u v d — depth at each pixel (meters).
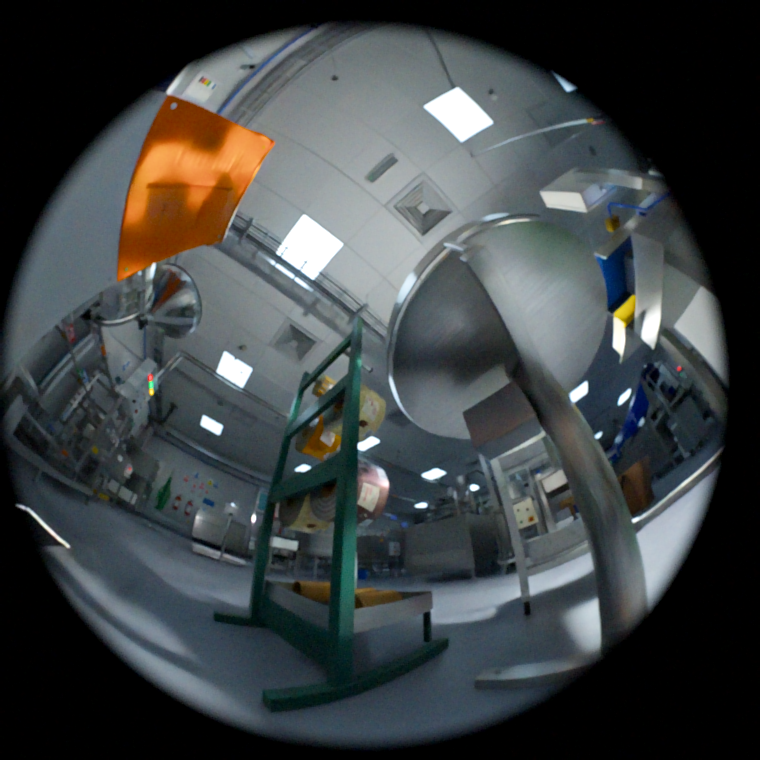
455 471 5.895
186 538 3.200
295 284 2.303
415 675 0.170
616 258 0.245
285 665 0.192
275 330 2.737
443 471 5.841
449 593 1.086
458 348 0.482
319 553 2.702
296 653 0.268
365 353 3.004
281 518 0.745
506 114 0.619
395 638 0.418
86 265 0.107
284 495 0.720
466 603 0.723
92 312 0.218
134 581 0.249
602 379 3.172
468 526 1.948
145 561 0.507
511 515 0.642
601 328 0.383
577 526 0.447
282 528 3.215
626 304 0.308
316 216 1.759
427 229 1.849
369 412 0.822
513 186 1.289
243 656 0.178
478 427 0.464
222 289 2.260
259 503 3.263
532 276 0.335
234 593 0.730
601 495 0.177
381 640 0.407
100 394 1.414
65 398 0.506
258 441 4.789
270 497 0.812
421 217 1.899
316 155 1.269
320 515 0.567
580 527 0.434
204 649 0.138
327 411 0.947
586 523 0.185
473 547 1.765
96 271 0.137
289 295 2.398
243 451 5.251
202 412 4.103
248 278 2.200
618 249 0.224
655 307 0.158
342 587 0.305
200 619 0.278
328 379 1.283
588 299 0.335
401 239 1.936
